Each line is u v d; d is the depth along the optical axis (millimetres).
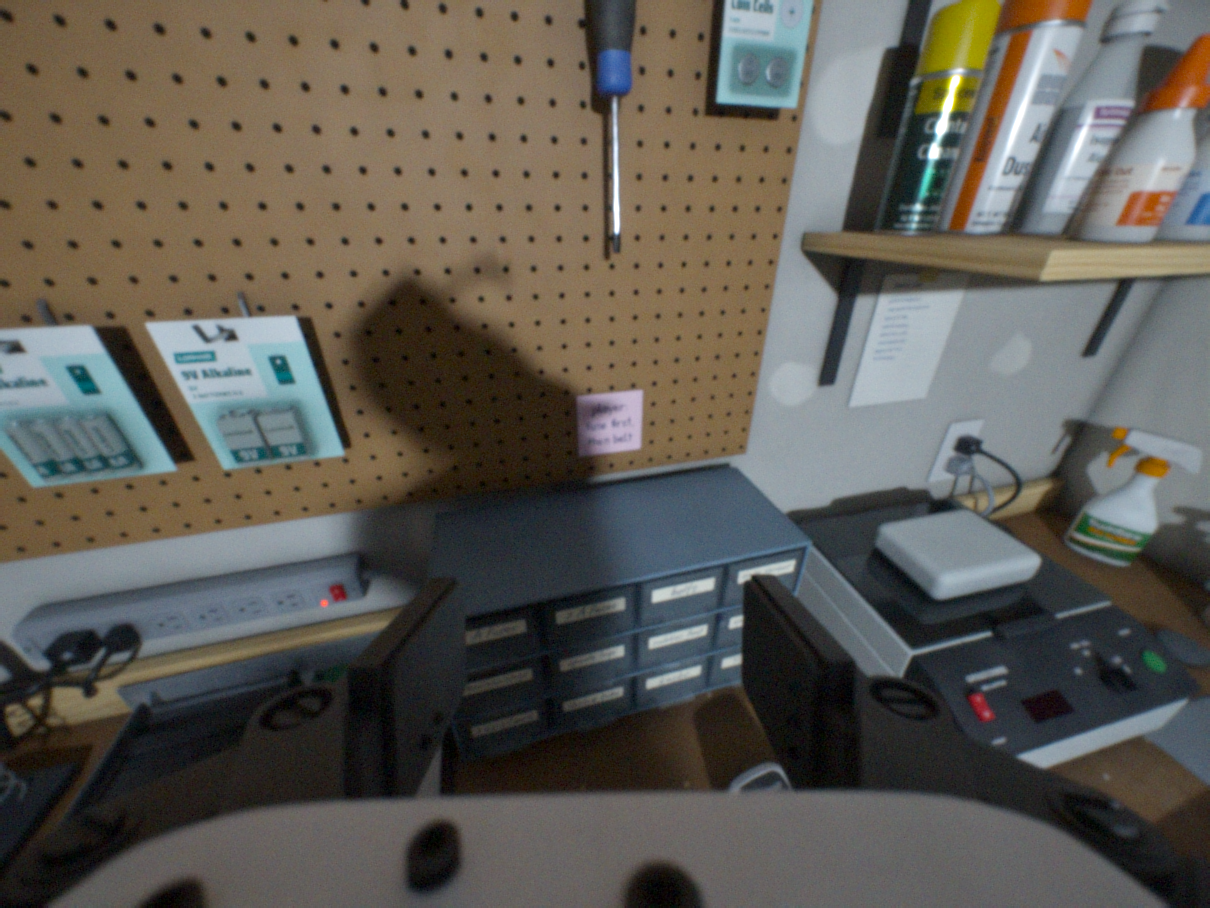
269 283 359
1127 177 326
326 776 55
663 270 442
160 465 366
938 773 55
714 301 473
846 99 439
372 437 439
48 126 288
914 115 383
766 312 496
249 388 356
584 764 460
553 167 376
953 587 495
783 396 588
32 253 313
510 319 423
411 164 349
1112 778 452
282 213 341
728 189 424
